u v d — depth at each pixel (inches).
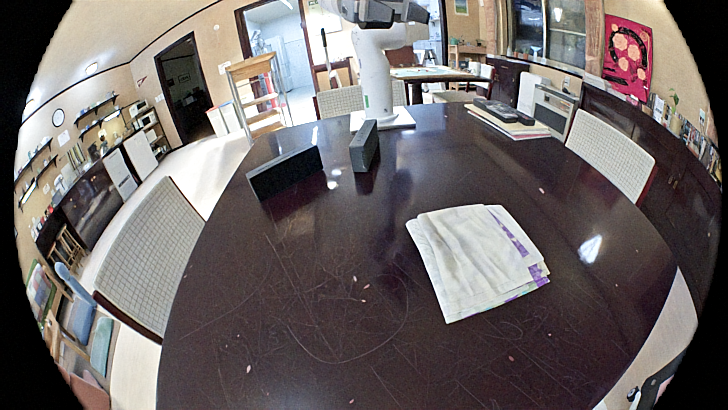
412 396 5.65
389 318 8.47
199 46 91.52
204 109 212.77
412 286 9.57
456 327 7.62
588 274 7.38
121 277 9.31
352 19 7.27
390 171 17.49
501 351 6.26
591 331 5.06
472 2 96.30
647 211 26.31
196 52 93.07
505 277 8.57
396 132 23.75
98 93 50.47
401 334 7.82
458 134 21.95
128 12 24.72
